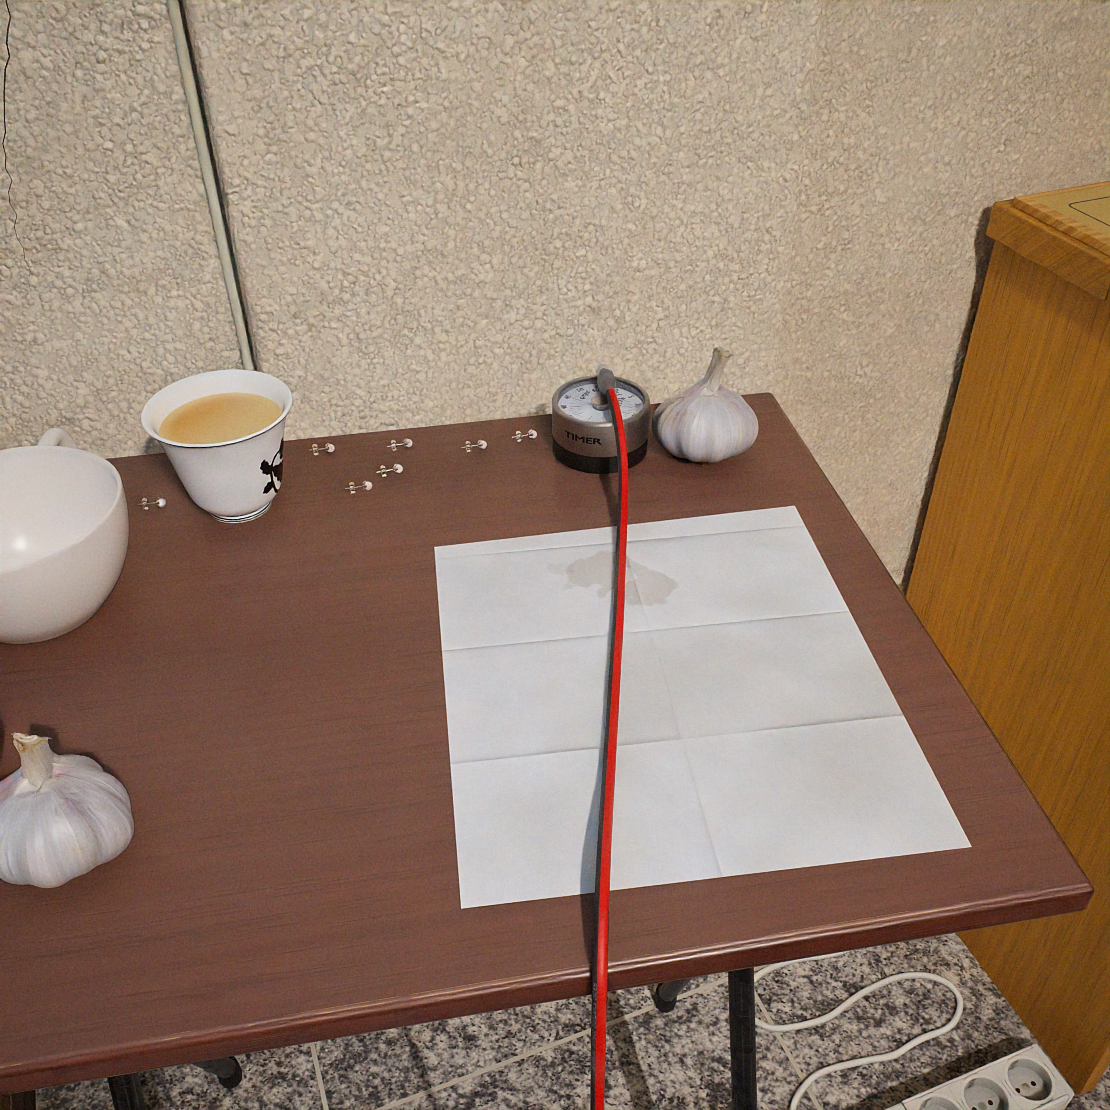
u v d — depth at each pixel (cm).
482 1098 110.9
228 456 58.2
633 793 47.3
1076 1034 108.4
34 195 66.1
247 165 65.2
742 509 63.4
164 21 63.3
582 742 49.6
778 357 94.6
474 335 77.5
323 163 66.7
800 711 50.9
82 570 51.9
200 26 60.1
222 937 42.1
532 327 78.8
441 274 73.8
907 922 42.6
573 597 57.5
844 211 88.1
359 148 67.0
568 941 41.8
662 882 43.7
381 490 65.3
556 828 45.9
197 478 59.4
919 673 52.9
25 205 66.3
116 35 62.8
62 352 72.2
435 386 78.7
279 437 60.4
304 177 66.8
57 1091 111.9
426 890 43.7
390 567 59.6
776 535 61.5
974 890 43.4
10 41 61.0
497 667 53.4
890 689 52.1
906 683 52.4
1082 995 106.1
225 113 63.1
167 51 64.2
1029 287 91.1
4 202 65.7
